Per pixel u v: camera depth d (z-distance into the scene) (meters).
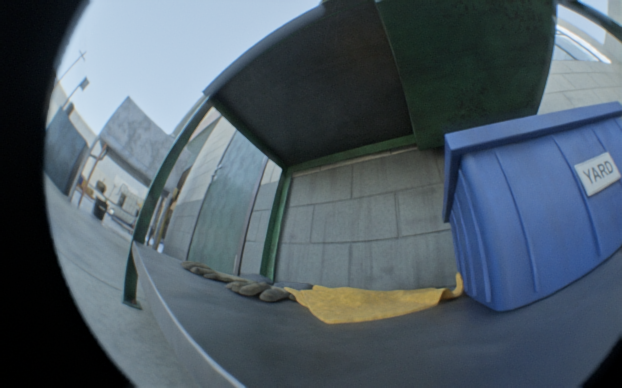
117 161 0.861
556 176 0.124
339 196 0.845
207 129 4.315
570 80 0.601
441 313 0.160
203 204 1.390
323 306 0.213
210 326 0.064
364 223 0.722
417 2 0.290
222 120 2.796
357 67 0.578
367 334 0.114
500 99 0.479
